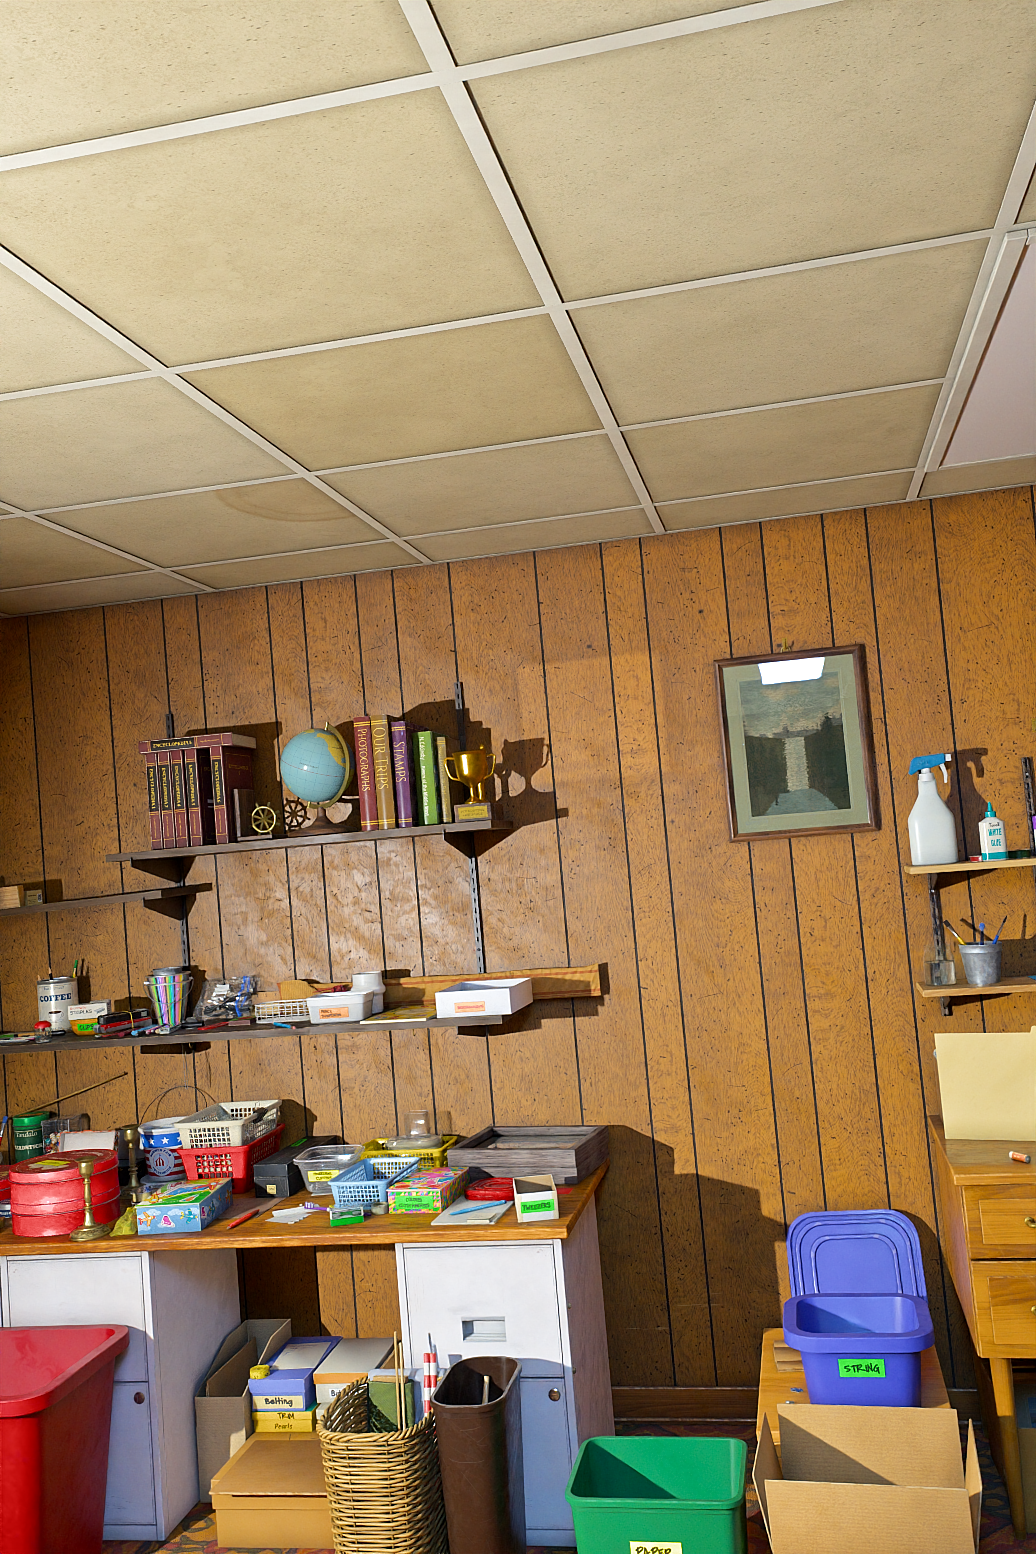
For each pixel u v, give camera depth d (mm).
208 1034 3322
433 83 1378
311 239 1696
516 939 3502
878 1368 2772
